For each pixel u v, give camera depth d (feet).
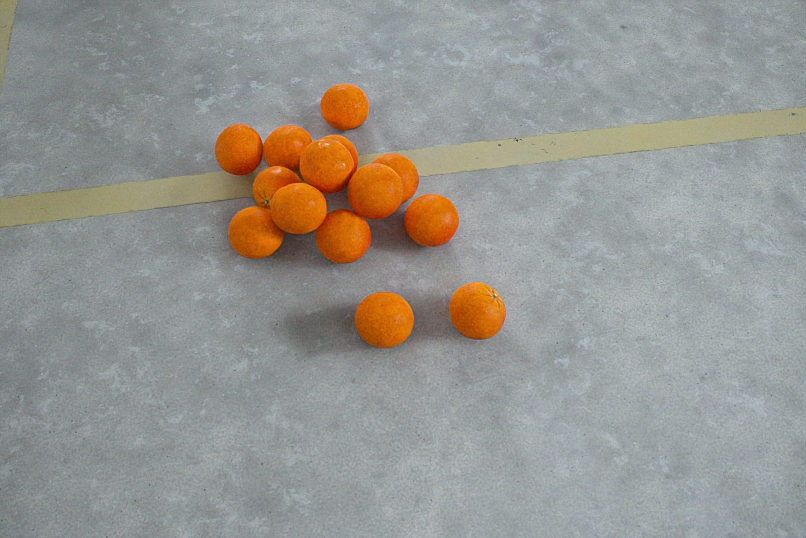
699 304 2.981
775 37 3.849
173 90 3.548
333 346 2.849
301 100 3.529
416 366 2.812
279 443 2.642
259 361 2.809
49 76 3.586
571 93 3.591
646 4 3.961
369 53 3.709
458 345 2.862
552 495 2.564
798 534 2.505
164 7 3.867
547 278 3.031
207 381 2.761
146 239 3.091
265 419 2.688
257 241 2.906
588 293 2.997
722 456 2.648
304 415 2.700
